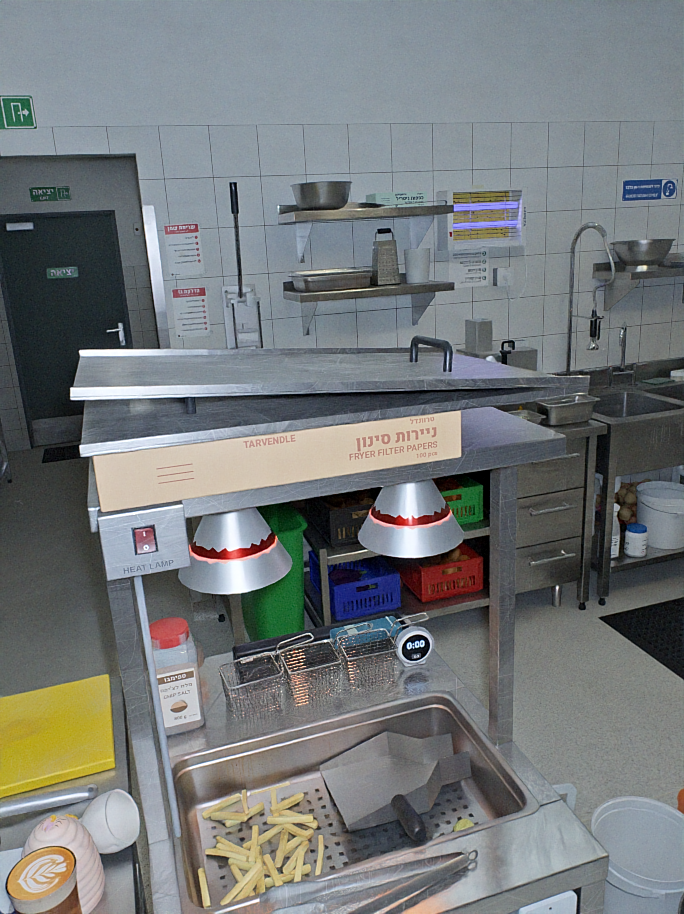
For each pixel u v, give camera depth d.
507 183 3.370
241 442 0.775
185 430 0.779
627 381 3.843
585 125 3.416
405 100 3.126
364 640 1.489
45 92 2.707
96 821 0.990
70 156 2.843
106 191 6.374
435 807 1.175
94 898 0.934
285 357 1.070
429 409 0.810
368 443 0.821
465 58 3.160
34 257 6.379
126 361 0.978
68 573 4.044
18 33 2.633
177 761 1.195
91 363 0.947
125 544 0.759
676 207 3.688
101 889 0.948
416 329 3.418
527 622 3.267
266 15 2.871
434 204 3.287
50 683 3.010
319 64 2.980
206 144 2.925
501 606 1.117
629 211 3.609
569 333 3.564
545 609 3.370
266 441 0.784
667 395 3.749
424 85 3.135
